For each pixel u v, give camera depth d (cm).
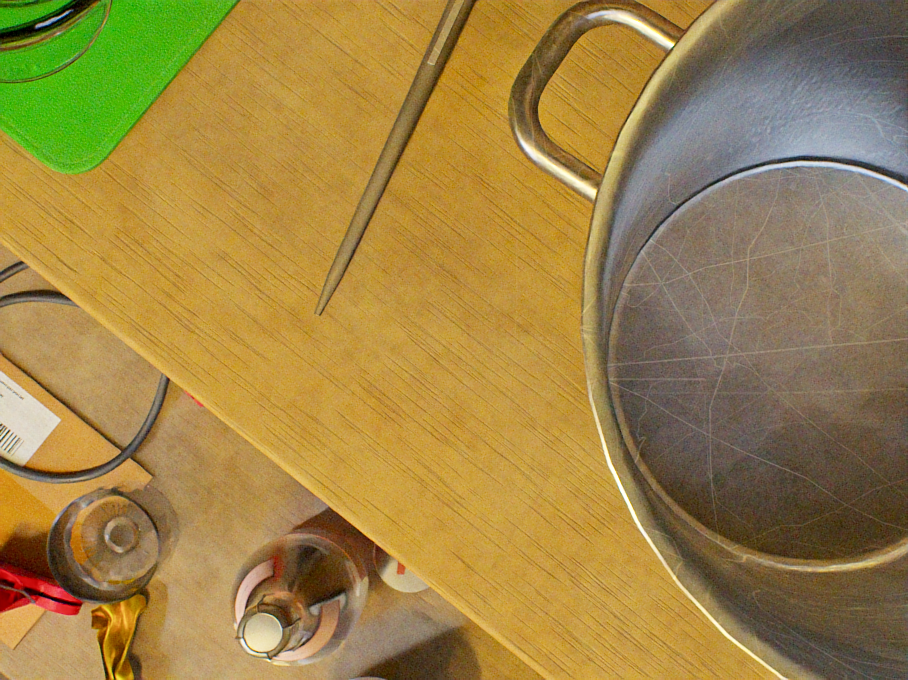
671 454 56.0
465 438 56.4
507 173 57.1
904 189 56.6
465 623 118.4
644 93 36.5
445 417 56.5
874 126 52.6
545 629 56.0
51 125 56.8
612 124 57.2
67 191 57.0
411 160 57.1
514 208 57.0
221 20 57.2
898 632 45.5
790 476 56.0
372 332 56.7
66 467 118.8
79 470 118.8
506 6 57.5
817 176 56.7
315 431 56.4
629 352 56.2
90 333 119.8
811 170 56.7
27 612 118.0
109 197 57.0
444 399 56.5
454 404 56.5
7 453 118.8
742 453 56.0
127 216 57.0
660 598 56.1
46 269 56.8
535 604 56.0
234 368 56.6
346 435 56.4
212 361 56.6
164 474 119.1
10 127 56.8
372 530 56.2
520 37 57.4
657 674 55.9
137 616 116.8
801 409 56.1
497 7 57.5
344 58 57.4
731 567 49.7
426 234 56.9
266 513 118.9
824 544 55.8
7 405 119.1
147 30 57.0
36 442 118.9
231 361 56.6
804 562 55.7
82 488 118.7
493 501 56.3
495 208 57.0
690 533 52.0
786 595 48.8
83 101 56.8
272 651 86.3
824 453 56.0
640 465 56.0
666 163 46.2
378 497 56.3
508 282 56.8
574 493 56.3
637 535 56.2
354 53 57.4
